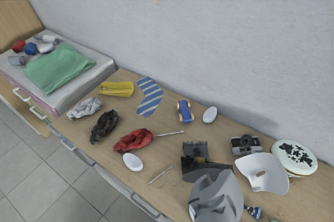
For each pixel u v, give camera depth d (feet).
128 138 2.833
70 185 5.496
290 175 2.276
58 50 3.961
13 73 3.891
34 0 4.350
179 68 3.057
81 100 3.501
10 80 4.074
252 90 2.516
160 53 3.081
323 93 1.994
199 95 3.214
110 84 3.557
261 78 2.319
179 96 3.408
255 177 2.372
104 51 4.054
